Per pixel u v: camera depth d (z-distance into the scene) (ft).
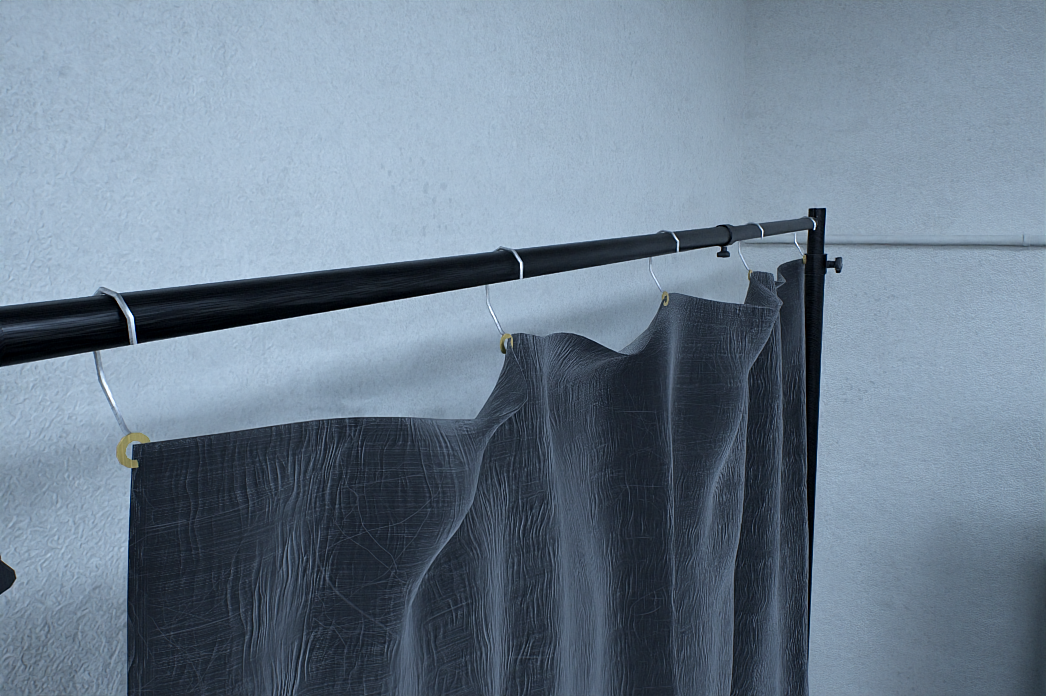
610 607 3.868
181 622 1.648
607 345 5.279
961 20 6.239
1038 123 6.072
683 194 6.202
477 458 2.346
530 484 2.805
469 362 3.988
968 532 6.787
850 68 6.726
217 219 2.705
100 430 2.416
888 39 6.537
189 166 2.602
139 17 2.423
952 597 6.939
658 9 5.562
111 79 2.365
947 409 6.728
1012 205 6.246
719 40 6.616
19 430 2.221
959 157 6.392
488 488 2.635
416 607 2.368
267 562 1.795
